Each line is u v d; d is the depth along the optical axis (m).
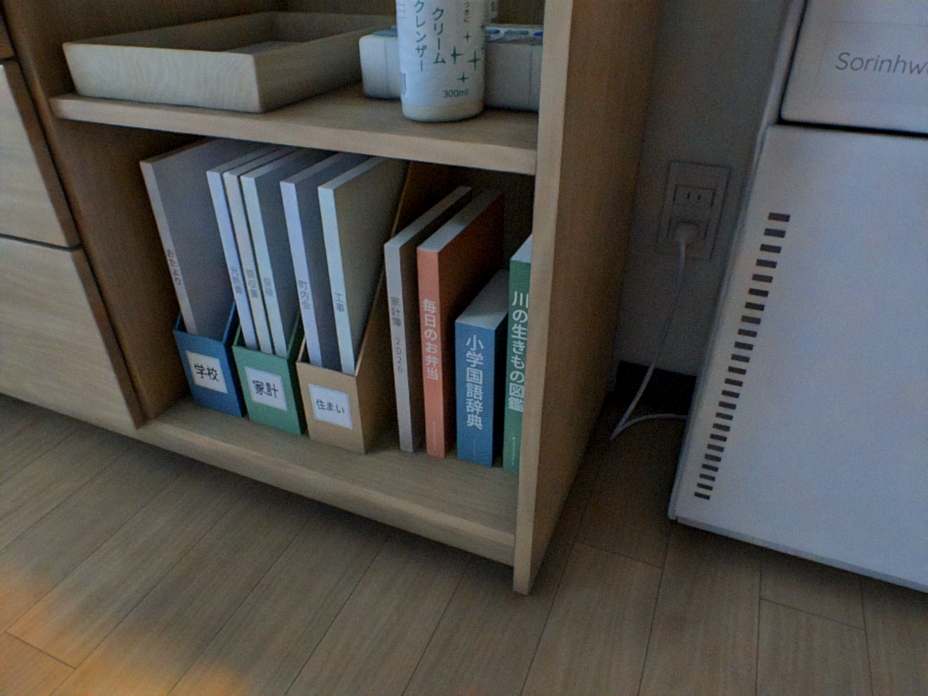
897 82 0.477
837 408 0.627
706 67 0.758
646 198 0.866
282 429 0.823
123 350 0.788
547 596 0.723
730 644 0.672
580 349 0.700
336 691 0.632
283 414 0.806
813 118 0.511
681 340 0.953
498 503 0.717
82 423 0.984
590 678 0.643
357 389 0.731
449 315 0.693
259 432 0.821
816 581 0.737
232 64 0.542
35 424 0.982
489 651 0.668
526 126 0.517
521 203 0.932
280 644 0.675
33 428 0.974
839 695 0.626
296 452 0.789
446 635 0.683
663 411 1.004
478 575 0.748
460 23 0.487
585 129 0.501
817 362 0.612
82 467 0.902
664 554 0.772
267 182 0.669
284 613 0.706
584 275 0.629
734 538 0.791
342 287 0.677
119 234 0.734
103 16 0.660
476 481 0.746
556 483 0.741
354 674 0.647
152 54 0.569
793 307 0.594
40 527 0.809
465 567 0.757
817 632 0.683
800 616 0.700
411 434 0.771
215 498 0.852
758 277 0.592
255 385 0.798
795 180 0.539
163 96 0.589
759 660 0.657
